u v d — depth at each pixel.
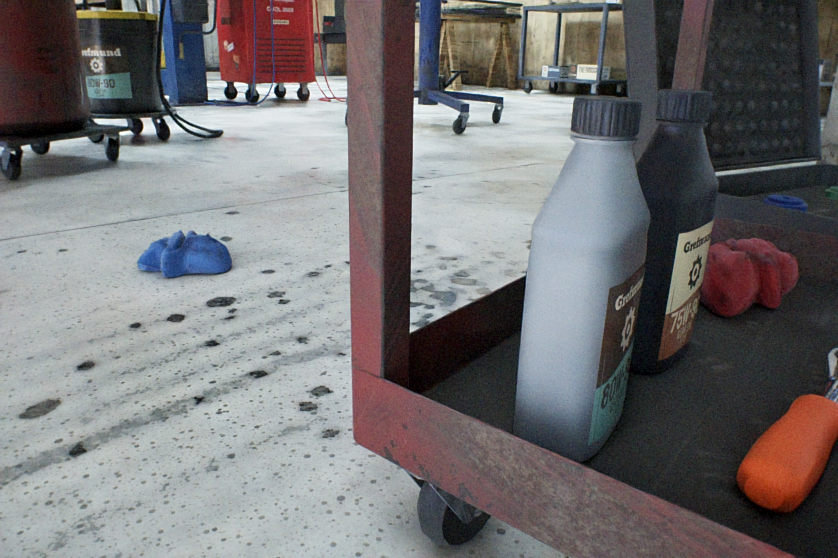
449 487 0.372
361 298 0.382
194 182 1.720
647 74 1.069
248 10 4.027
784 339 0.576
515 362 0.524
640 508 0.292
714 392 0.482
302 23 4.286
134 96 2.365
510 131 2.980
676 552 0.286
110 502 0.506
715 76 1.179
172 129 2.830
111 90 2.328
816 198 1.185
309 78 4.435
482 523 0.475
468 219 1.392
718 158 1.198
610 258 0.348
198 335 0.806
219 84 6.444
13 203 1.461
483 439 0.345
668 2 1.097
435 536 0.444
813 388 0.490
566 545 0.326
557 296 0.362
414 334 0.453
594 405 0.379
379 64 0.327
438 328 0.476
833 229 0.844
